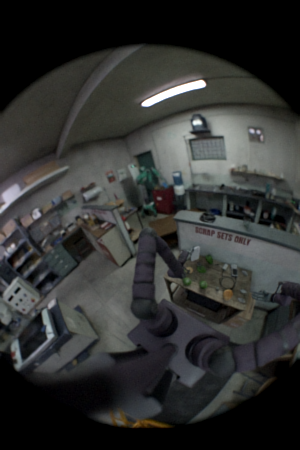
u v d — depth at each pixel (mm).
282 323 328
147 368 72
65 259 2210
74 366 613
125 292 1708
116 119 1489
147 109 1334
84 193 2506
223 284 728
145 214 3854
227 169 1912
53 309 858
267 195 1312
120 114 1319
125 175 3348
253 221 1887
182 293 1425
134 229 2862
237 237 667
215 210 2606
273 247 475
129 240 2100
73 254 2781
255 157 1280
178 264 661
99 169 2749
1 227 1073
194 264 974
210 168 2173
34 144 827
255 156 1267
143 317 354
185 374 219
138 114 1500
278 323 384
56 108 443
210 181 2381
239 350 139
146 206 3432
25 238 1411
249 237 595
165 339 390
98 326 1265
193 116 1327
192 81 438
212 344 244
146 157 3223
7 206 964
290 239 372
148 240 531
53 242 2137
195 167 2402
